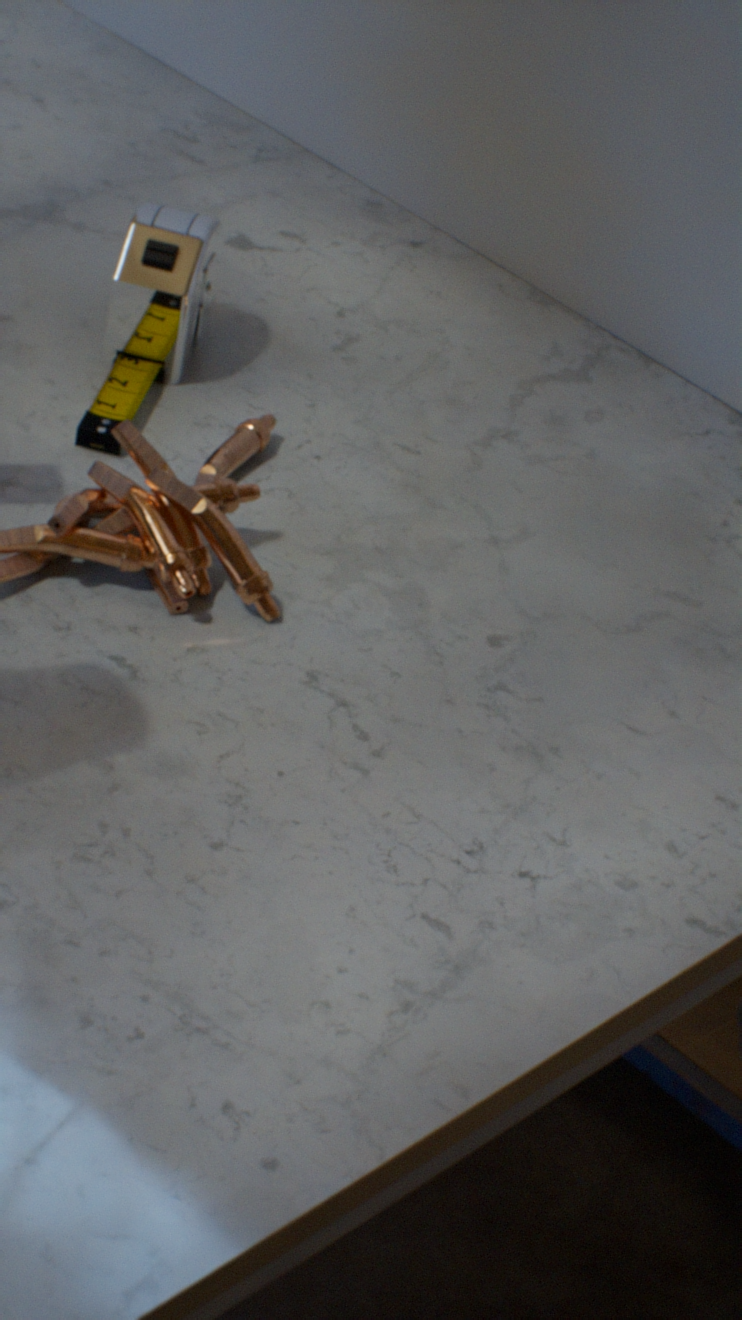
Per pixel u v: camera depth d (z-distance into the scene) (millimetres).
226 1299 1398
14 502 1774
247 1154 1409
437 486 1845
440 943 1537
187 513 1715
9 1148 1391
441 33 2017
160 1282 1342
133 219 1871
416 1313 2493
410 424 1892
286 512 1803
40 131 2111
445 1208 2587
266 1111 1431
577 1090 2717
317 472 1839
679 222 1934
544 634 1746
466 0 1992
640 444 1910
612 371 1972
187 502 1714
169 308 1860
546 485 1861
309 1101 1440
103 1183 1382
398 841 1592
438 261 2048
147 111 2153
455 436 1889
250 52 2146
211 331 1943
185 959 1502
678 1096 2572
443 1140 1449
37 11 2250
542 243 2020
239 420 1870
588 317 2015
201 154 2116
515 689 1703
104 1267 1344
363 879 1565
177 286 1856
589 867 1596
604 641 1748
